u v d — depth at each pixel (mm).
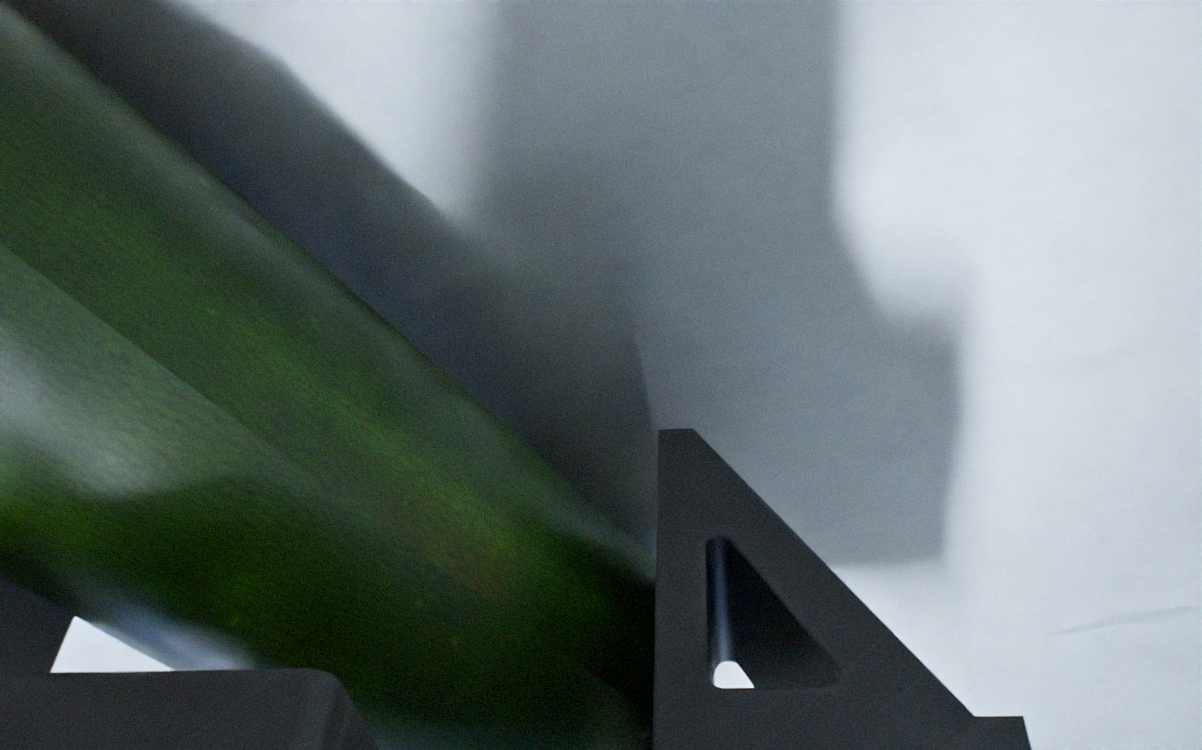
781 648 109
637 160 122
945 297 126
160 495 94
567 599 116
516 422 143
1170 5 107
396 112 122
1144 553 141
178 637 103
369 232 131
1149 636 148
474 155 124
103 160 98
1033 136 115
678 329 132
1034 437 134
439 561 105
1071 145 115
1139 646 149
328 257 133
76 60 107
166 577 98
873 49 112
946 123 115
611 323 133
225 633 101
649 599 127
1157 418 131
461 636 108
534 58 117
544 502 119
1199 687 152
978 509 141
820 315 129
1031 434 134
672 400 138
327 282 112
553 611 114
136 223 96
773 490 143
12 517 95
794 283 127
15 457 92
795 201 122
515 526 113
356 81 121
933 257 124
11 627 123
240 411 96
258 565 98
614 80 117
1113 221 119
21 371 90
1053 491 138
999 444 135
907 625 153
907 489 141
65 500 94
